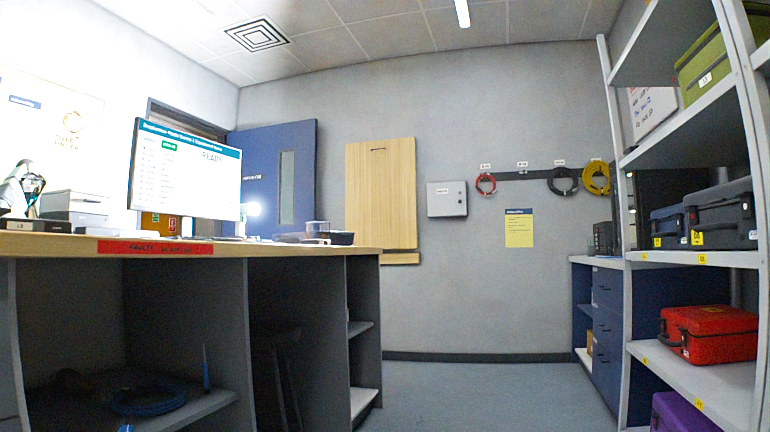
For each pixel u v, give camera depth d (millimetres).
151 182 1112
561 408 1819
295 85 3408
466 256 2888
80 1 1800
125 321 1058
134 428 636
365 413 1865
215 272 968
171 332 998
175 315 998
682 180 1401
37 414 593
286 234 1796
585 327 2586
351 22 2602
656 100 1944
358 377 2019
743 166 1180
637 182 1456
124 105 2258
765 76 523
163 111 2678
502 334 2768
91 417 644
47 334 791
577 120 2749
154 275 1031
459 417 1825
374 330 2018
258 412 1654
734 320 897
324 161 3257
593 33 2665
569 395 1984
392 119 3130
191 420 741
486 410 1892
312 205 3084
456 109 2999
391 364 2839
